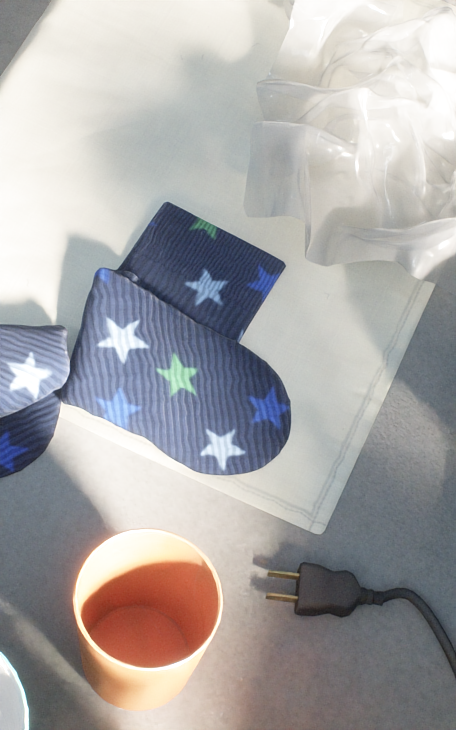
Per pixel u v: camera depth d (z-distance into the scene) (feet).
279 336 3.385
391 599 3.136
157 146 3.559
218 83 3.649
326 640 3.112
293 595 3.145
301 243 3.488
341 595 3.102
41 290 3.377
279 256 3.468
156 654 3.054
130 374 3.246
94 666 2.870
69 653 3.052
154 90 3.623
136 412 3.216
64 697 3.015
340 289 3.448
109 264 3.419
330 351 3.381
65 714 3.001
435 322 3.439
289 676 3.074
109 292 3.305
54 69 3.620
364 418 3.322
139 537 2.884
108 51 3.657
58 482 3.198
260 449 3.254
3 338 3.246
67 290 3.383
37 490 3.187
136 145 3.555
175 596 3.022
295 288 3.438
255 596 3.137
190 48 3.683
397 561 3.197
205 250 3.441
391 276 3.474
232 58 3.683
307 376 3.351
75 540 3.150
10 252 3.408
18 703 2.614
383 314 3.432
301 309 3.418
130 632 3.067
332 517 3.223
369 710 3.061
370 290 3.454
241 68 3.673
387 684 3.086
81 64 3.634
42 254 3.414
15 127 3.543
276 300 3.421
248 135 3.595
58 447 3.231
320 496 3.238
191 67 3.660
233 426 3.270
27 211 3.456
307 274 3.456
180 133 3.580
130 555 2.931
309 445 3.283
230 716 3.030
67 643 3.060
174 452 3.217
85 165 3.520
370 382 3.359
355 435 3.303
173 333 3.312
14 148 3.521
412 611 3.155
